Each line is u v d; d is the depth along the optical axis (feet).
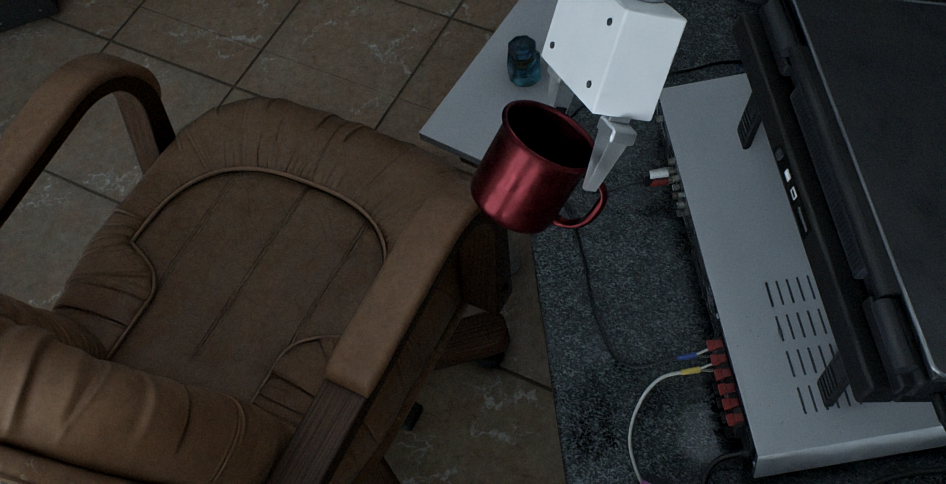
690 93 4.135
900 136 3.386
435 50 7.865
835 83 3.444
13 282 7.295
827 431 3.420
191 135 5.773
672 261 4.034
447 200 4.653
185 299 5.306
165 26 8.307
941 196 3.288
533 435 6.319
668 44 2.854
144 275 5.373
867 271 3.105
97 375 3.356
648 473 3.646
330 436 4.251
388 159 5.550
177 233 5.513
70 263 7.316
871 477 3.551
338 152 5.598
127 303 5.304
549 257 4.105
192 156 5.710
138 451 3.450
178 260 5.434
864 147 3.320
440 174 5.477
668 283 3.991
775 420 3.458
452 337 6.315
